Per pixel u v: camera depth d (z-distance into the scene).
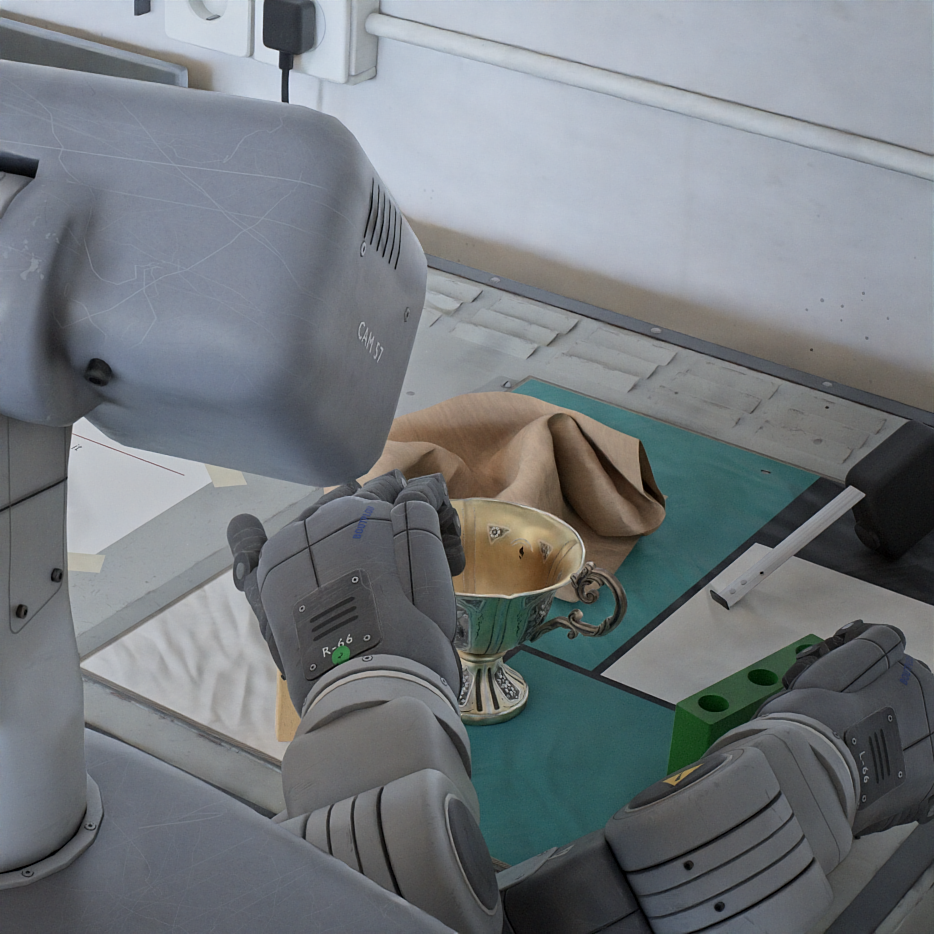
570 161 1.726
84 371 0.543
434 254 1.836
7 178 0.551
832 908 1.030
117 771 0.641
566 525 1.172
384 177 1.846
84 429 1.462
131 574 1.308
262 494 1.388
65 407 0.547
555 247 1.758
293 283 0.523
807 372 1.645
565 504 1.342
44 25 2.038
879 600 1.262
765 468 1.401
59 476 0.590
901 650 0.982
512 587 1.190
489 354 1.553
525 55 1.706
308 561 0.948
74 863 0.605
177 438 0.585
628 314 1.733
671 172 1.671
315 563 0.945
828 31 1.554
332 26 1.781
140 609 1.273
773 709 0.943
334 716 0.860
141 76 1.907
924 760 0.971
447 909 0.773
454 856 0.782
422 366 1.538
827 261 1.608
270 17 1.787
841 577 1.285
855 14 1.537
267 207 0.527
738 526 1.339
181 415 0.558
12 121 0.555
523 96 1.736
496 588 1.193
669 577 1.290
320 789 0.843
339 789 0.839
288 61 1.797
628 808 0.861
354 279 0.544
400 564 0.930
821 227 1.603
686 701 1.100
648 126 1.672
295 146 0.530
